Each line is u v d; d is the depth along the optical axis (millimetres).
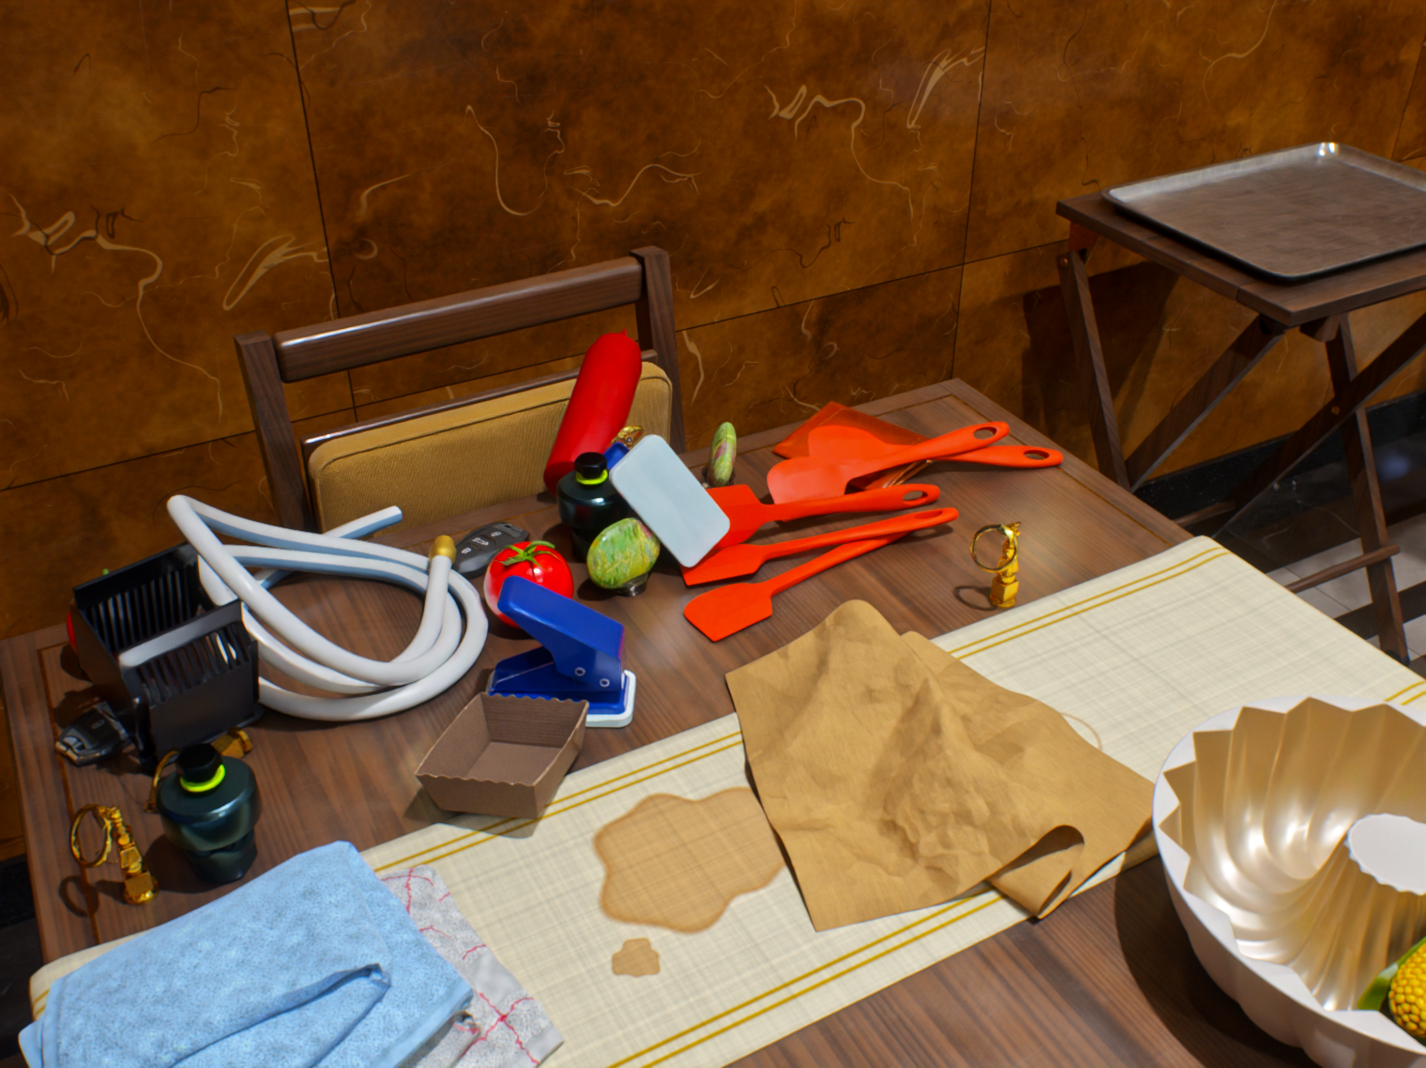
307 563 1077
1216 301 2296
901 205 1879
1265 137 2156
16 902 1736
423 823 873
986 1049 732
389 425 1233
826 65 1713
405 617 1053
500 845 855
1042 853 814
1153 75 1981
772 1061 727
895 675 916
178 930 733
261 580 1072
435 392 1678
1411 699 959
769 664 976
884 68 1756
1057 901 810
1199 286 2256
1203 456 2492
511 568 1006
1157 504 2474
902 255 1923
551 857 847
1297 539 2461
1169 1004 755
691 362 1840
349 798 891
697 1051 731
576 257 1679
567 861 844
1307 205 1813
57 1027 699
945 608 1058
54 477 1506
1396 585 2343
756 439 1277
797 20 1663
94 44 1317
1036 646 1016
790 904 815
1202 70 2021
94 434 1503
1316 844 849
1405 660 2131
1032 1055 729
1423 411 2746
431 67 1481
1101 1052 730
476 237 1603
